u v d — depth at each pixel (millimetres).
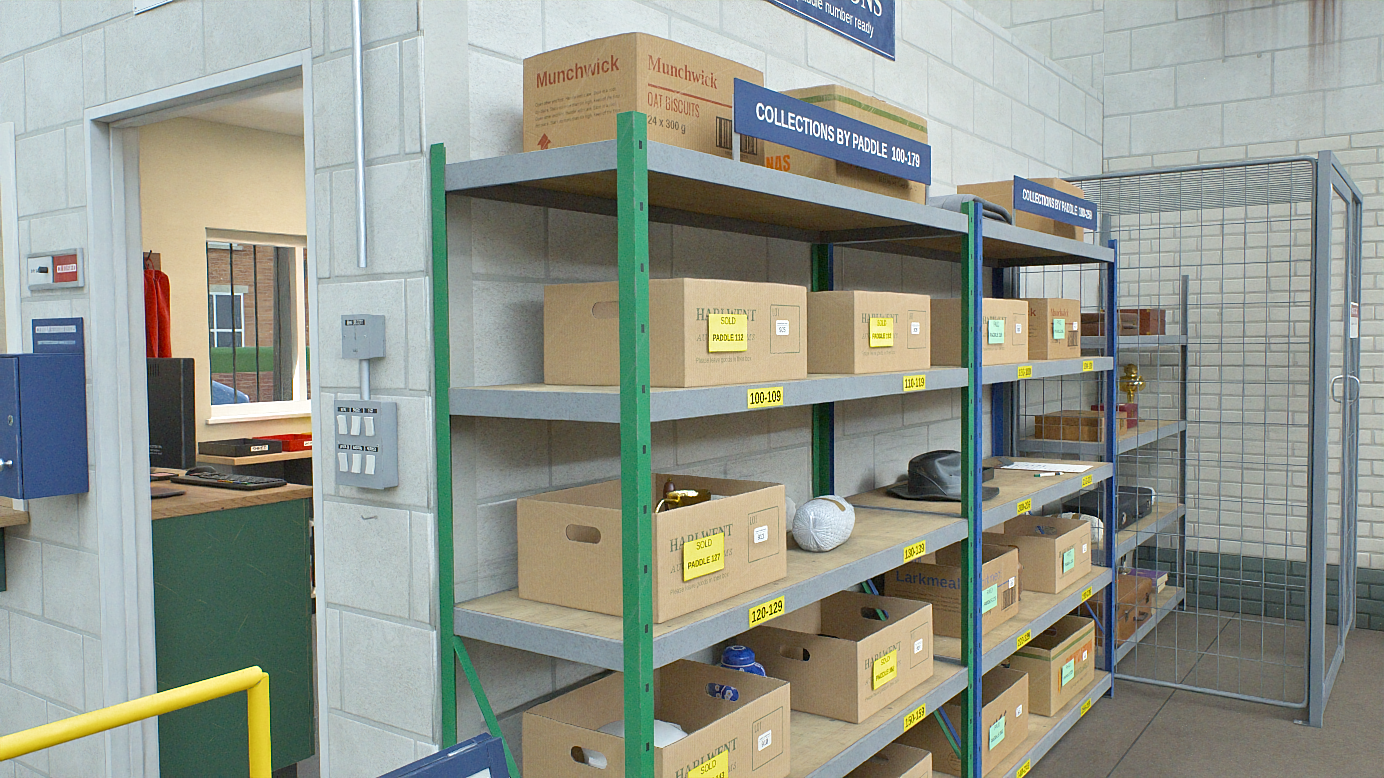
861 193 2402
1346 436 4605
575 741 2023
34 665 3048
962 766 3036
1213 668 4618
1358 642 4982
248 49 2318
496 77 2158
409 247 2040
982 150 4358
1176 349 5647
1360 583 5208
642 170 1753
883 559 2528
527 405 1900
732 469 2887
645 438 1771
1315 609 3901
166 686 3078
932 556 3707
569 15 2332
